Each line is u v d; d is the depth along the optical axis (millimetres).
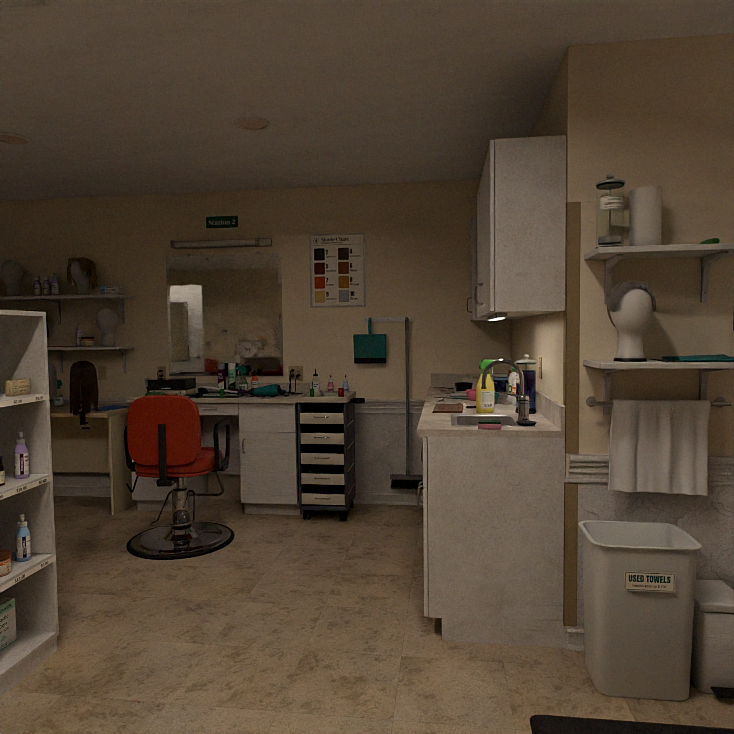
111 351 4846
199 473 3595
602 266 2376
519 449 2460
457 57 2440
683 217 2326
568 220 2381
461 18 2137
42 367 2428
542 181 2409
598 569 2131
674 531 2294
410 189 4449
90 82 2637
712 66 2282
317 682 2255
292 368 4643
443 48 2361
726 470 2348
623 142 2340
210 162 3879
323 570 3323
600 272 2379
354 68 2529
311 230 4568
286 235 4596
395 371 4540
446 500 2513
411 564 3394
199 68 2512
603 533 2361
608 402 2337
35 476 2415
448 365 4483
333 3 2030
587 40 2310
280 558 3509
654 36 2285
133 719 2050
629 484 2328
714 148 2297
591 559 2185
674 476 2317
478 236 3281
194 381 4763
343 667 2354
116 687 2239
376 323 4539
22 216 4886
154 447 3521
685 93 2300
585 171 2365
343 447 4498
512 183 2425
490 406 2986
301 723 2019
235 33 2224
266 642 2553
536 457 2453
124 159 3790
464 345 4459
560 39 2299
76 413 4254
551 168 2401
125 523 4200
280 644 2535
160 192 4673
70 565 3440
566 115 2393
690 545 2150
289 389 4528
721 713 2045
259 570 3334
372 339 4476
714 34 2275
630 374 2385
